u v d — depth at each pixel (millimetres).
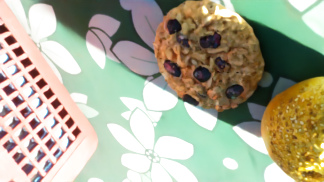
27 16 268
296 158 149
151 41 205
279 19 151
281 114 153
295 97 148
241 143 213
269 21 154
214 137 224
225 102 184
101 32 227
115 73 245
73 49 258
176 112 231
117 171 341
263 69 166
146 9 192
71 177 285
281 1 146
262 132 172
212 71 175
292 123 145
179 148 255
